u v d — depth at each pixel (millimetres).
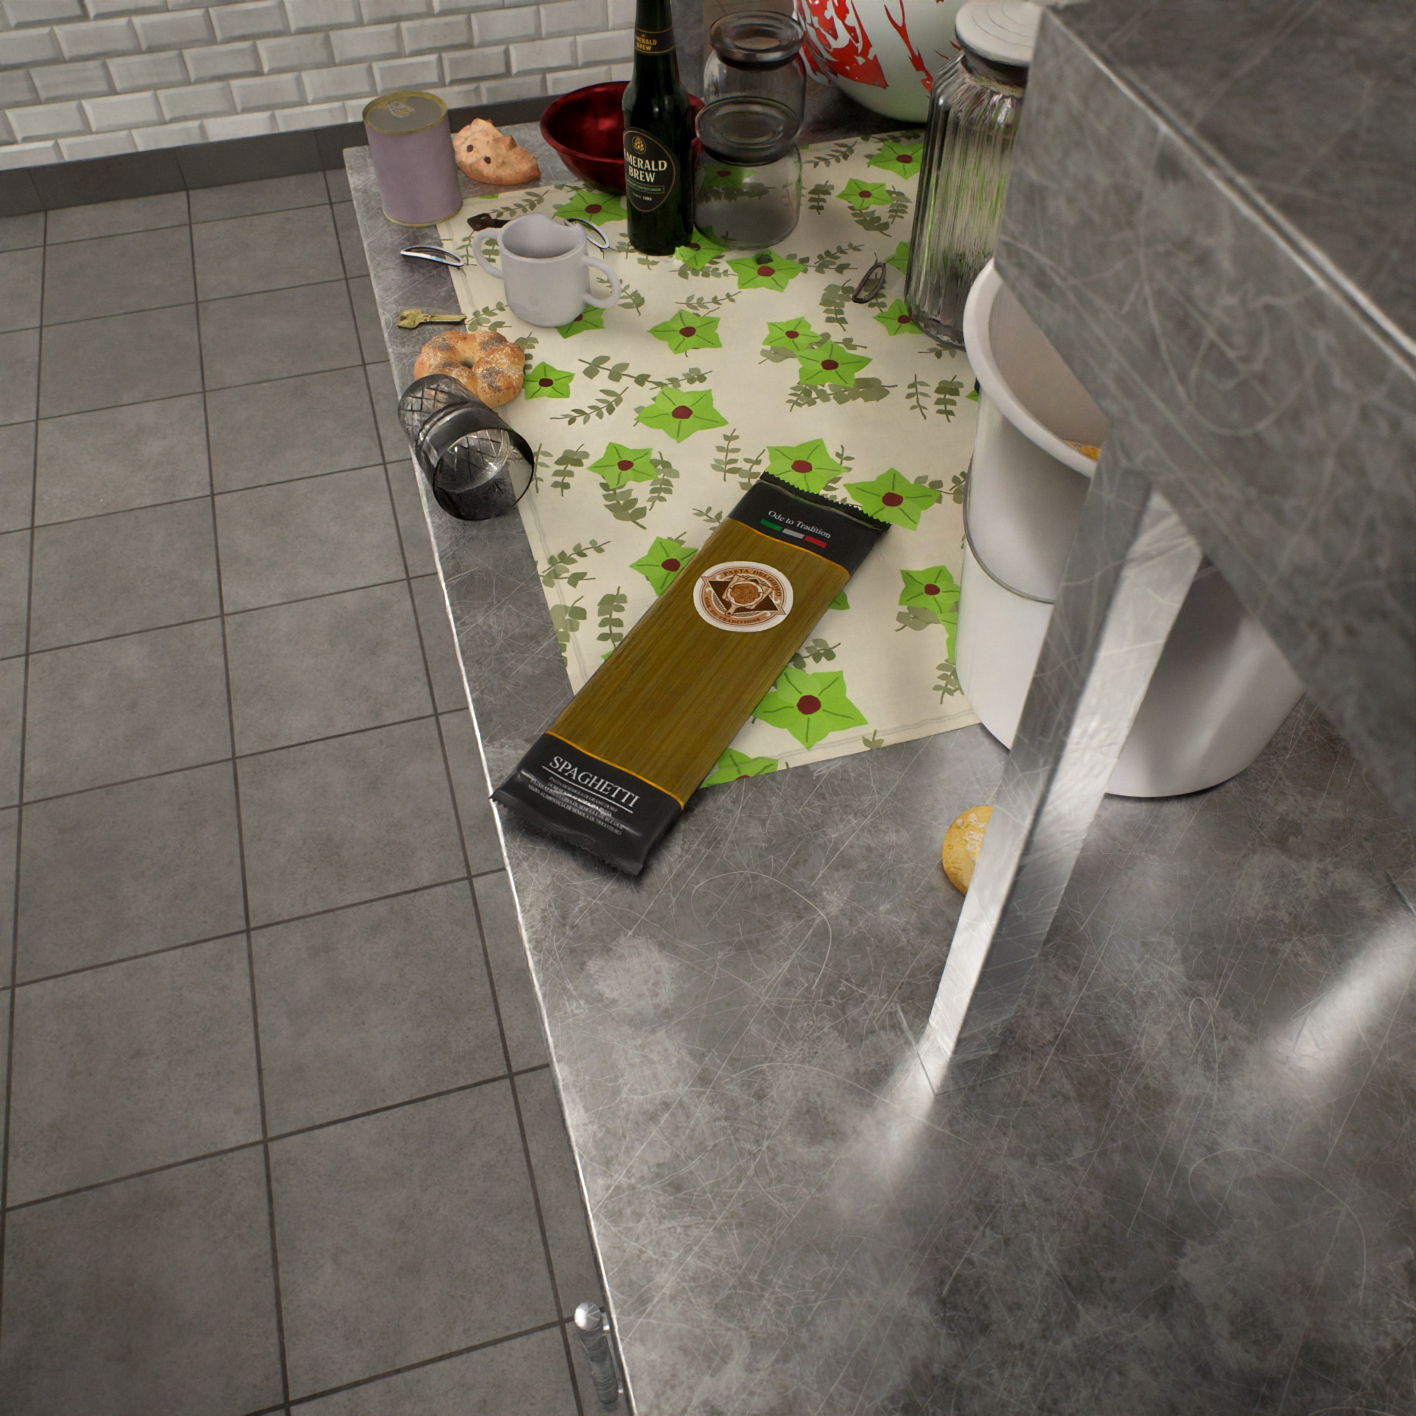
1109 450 403
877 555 944
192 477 2344
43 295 2690
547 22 2888
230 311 2656
